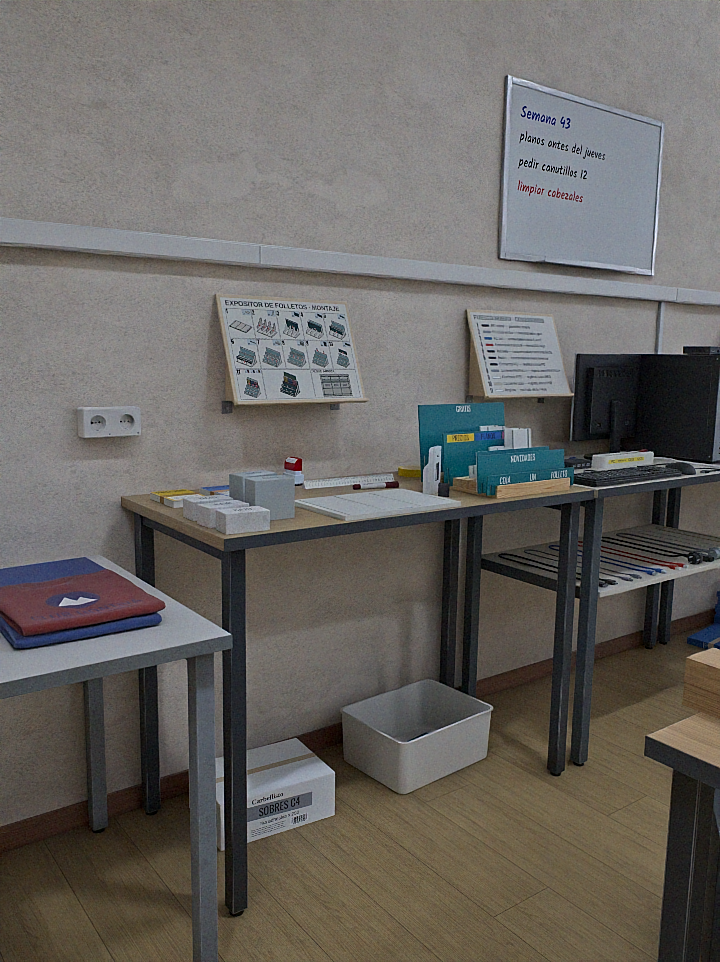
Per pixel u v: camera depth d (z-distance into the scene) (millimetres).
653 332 3456
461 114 2684
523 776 2534
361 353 2576
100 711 2152
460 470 2379
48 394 2030
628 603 3615
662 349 3510
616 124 3124
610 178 3145
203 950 1657
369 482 2456
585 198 3077
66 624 1497
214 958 1675
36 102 1924
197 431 2281
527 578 2755
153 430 2204
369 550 2703
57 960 1740
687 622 3902
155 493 2118
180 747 2384
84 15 1960
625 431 3206
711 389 2987
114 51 2012
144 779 2271
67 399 2059
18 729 2098
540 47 2852
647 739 1062
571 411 3031
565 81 2947
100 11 1980
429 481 2272
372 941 1812
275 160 2310
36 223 1922
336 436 2562
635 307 3361
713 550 2950
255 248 2266
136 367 2153
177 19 2093
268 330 2316
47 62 1926
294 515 1923
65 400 2056
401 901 1946
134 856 2102
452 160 2688
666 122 3318
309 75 2337
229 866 1865
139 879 2011
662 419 3157
